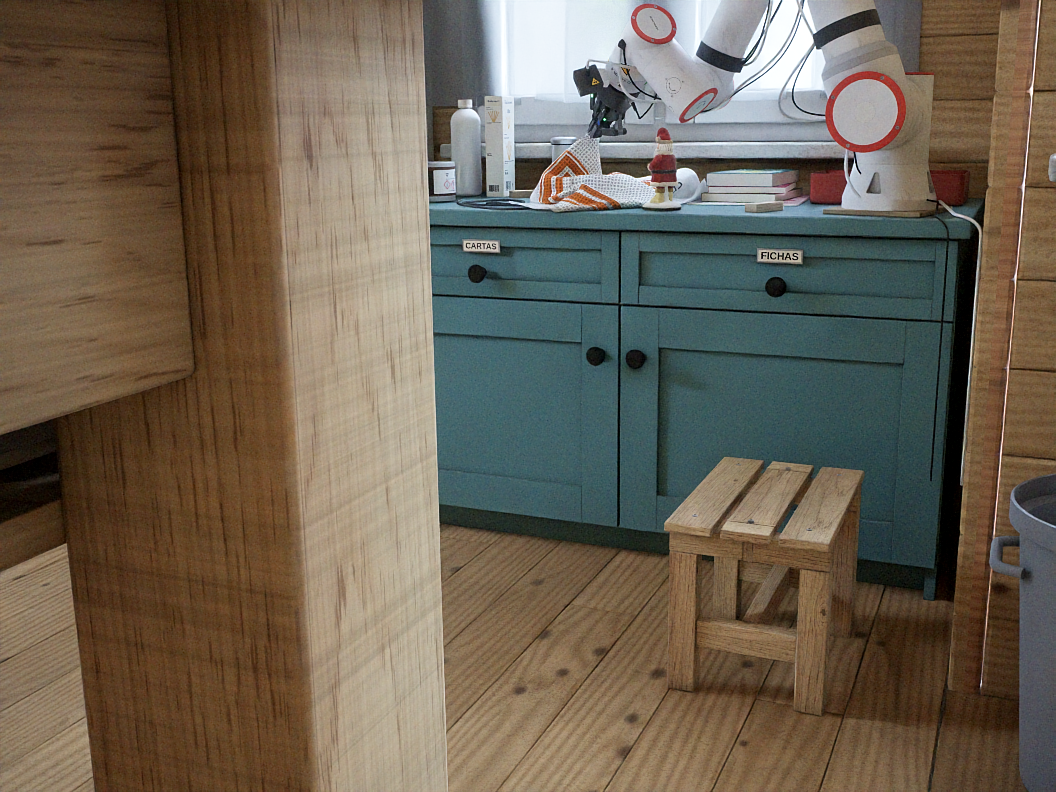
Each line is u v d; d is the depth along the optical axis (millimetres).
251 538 261
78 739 1534
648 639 1807
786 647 1569
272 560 260
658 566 2101
